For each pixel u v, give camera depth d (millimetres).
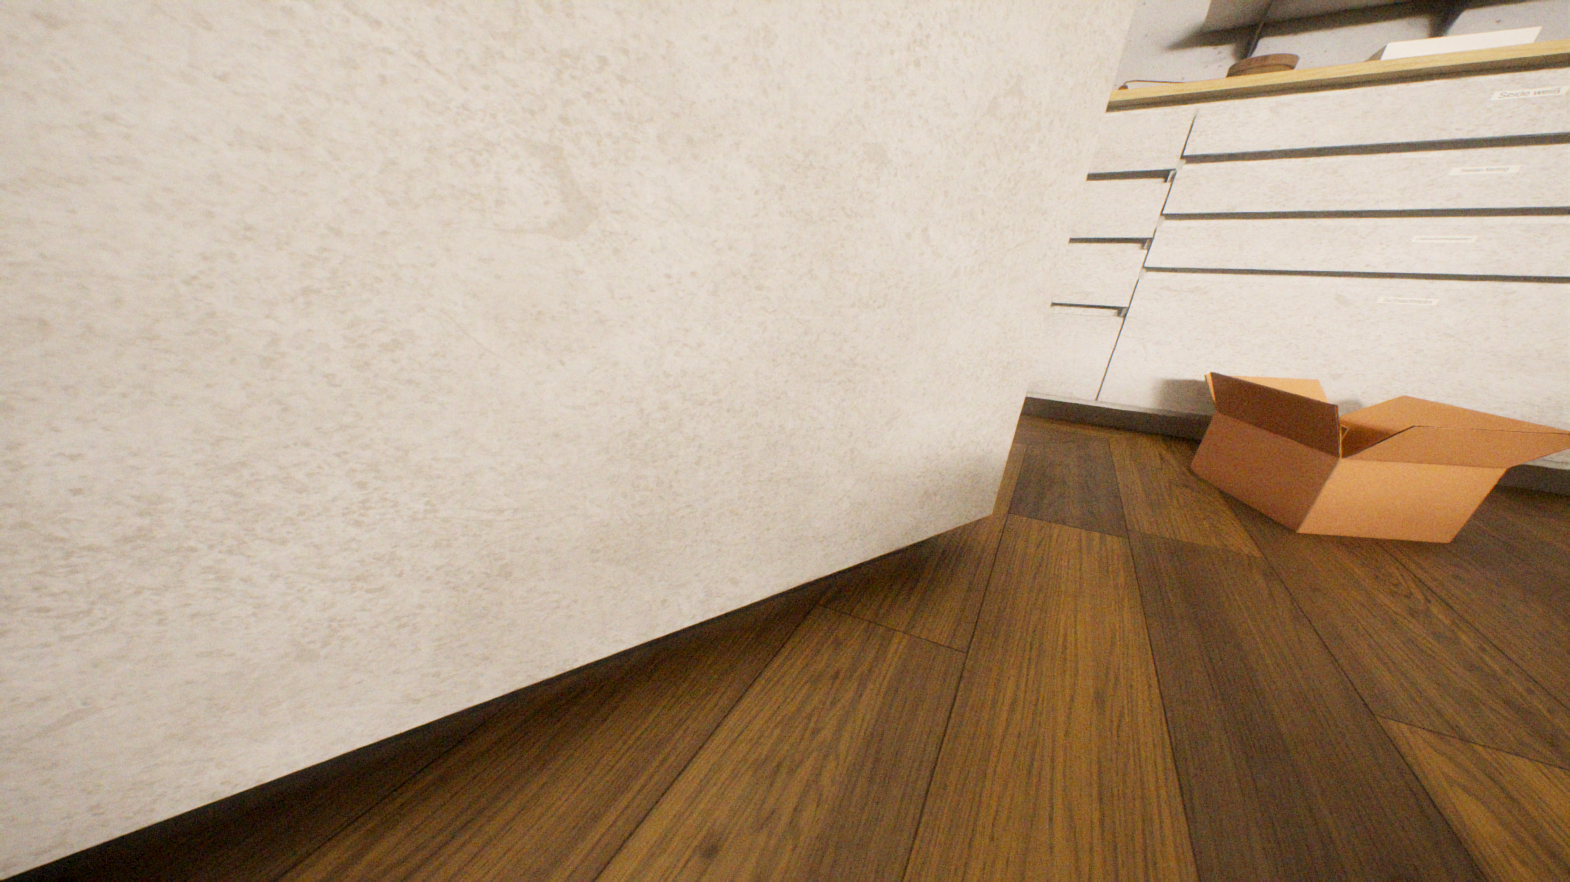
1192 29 1392
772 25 286
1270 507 819
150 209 192
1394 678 488
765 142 310
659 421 346
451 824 333
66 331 193
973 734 412
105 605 230
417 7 209
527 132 245
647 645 492
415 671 322
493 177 245
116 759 255
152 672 249
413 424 267
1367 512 747
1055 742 408
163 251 198
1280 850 336
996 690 457
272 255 215
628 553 376
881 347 435
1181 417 1221
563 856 318
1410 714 447
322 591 275
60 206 181
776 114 307
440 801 347
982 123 397
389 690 318
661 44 260
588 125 257
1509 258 864
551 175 257
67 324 192
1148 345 1162
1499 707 459
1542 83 789
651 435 347
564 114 250
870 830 339
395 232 233
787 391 397
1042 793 367
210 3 181
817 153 331
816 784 368
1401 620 575
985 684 464
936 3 335
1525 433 624
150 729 258
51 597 219
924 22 336
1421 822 357
